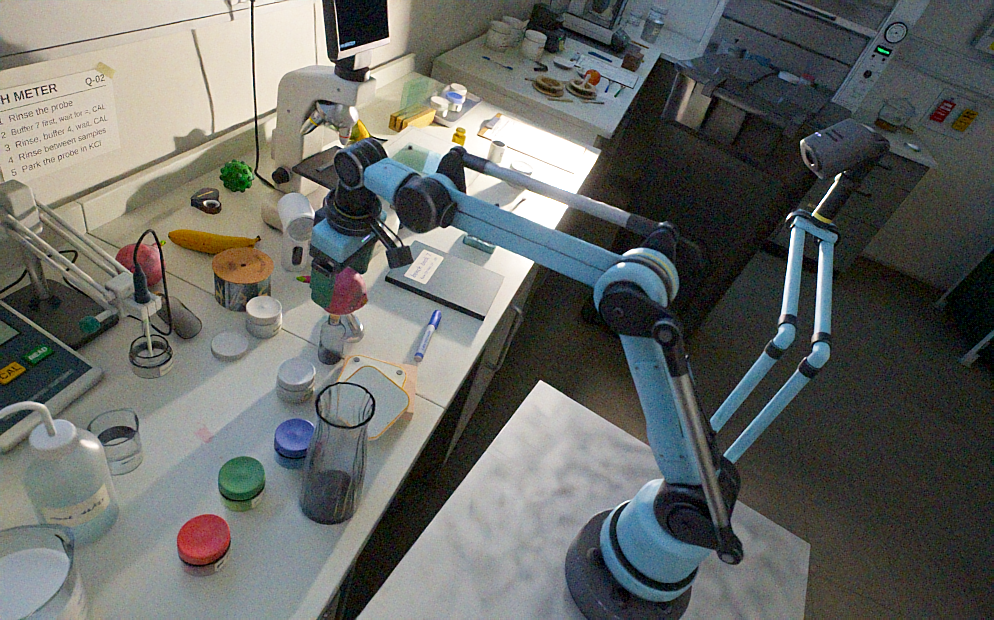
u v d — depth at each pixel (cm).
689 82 204.8
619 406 237.4
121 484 72.3
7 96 84.1
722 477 61.7
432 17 208.0
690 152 215.3
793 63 365.4
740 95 195.4
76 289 92.5
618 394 242.6
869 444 262.8
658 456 60.7
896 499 240.5
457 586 70.3
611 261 57.7
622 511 72.8
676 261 235.3
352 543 74.8
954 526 237.8
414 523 175.6
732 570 82.5
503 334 181.3
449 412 164.8
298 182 115.5
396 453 86.7
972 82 344.9
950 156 372.4
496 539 76.4
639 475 91.0
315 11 143.2
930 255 408.1
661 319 50.3
